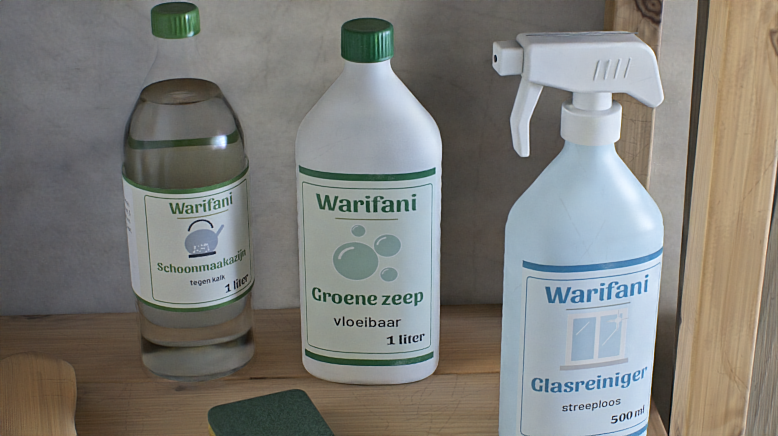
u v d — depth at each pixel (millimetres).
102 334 1042
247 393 969
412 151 905
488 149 1034
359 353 963
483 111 1021
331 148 904
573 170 820
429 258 942
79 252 1053
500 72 790
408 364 968
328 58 999
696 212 749
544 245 823
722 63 695
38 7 974
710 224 731
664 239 1071
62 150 1019
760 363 966
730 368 768
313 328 964
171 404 957
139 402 959
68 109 1006
